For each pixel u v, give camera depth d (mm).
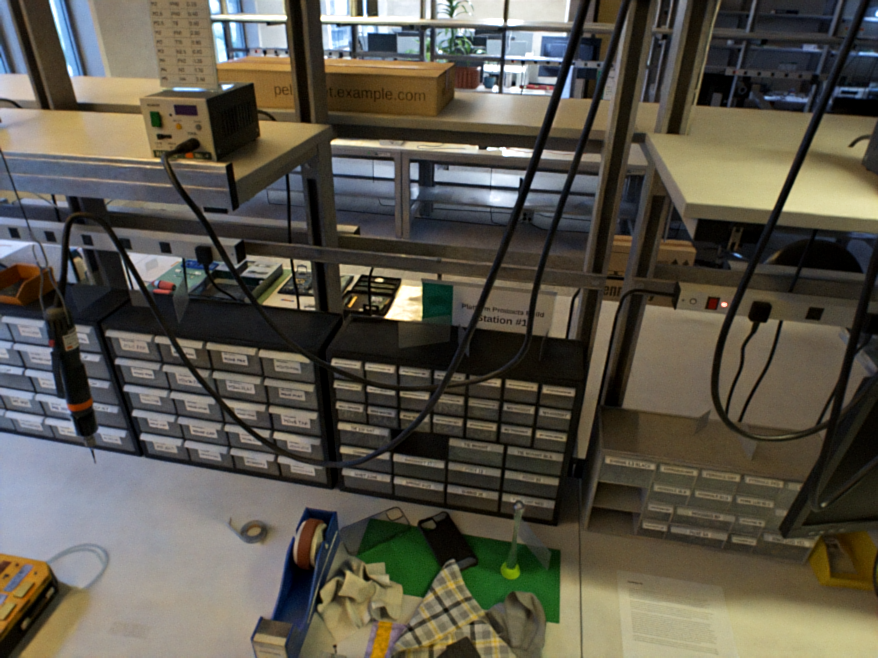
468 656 1003
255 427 1295
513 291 1179
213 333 1190
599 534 1255
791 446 1158
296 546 1090
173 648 1018
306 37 1006
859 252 4795
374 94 1129
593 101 599
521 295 1181
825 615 1093
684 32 893
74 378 773
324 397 1219
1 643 973
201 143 809
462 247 1228
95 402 1359
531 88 7424
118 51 4892
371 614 1081
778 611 1100
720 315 2117
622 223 4999
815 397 1694
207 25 786
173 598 1103
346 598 1093
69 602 1088
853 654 1026
